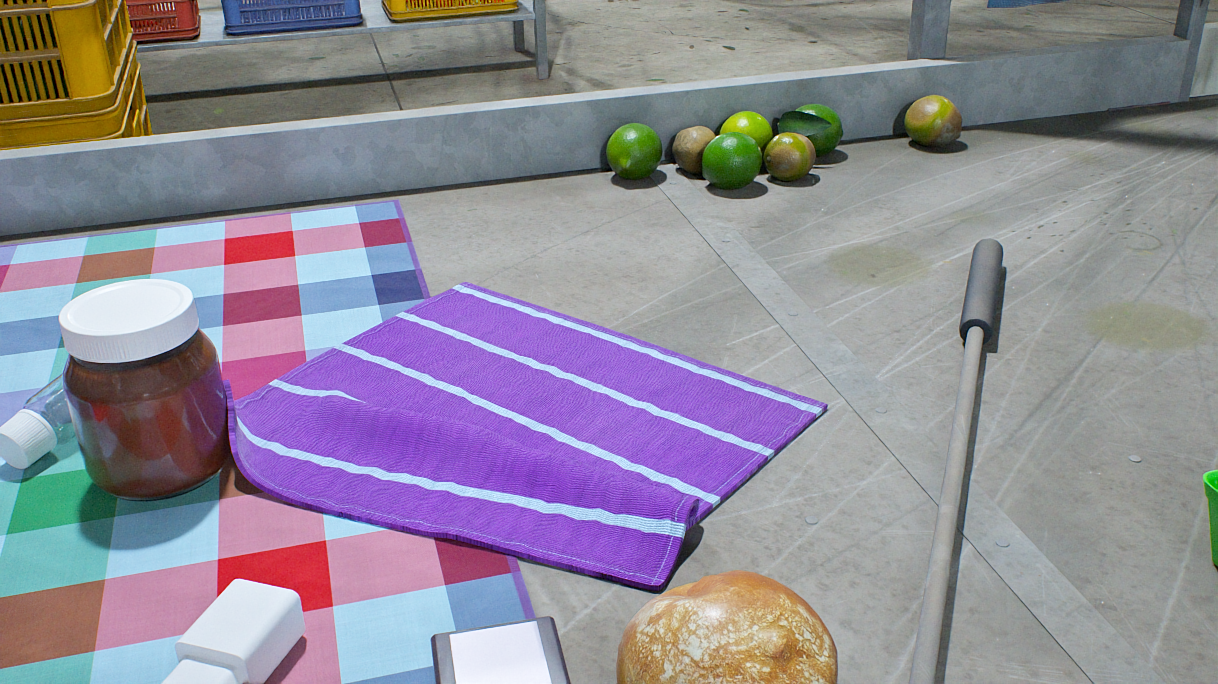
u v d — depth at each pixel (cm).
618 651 54.3
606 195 112.8
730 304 92.2
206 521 68.7
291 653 59.0
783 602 53.2
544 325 88.8
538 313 90.6
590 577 63.9
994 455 73.3
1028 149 121.7
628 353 84.8
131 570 64.9
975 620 60.4
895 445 74.4
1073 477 71.1
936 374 82.1
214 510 69.6
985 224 104.9
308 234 105.5
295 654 58.9
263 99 388.5
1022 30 447.6
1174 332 86.7
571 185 115.3
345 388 80.1
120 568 65.1
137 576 64.5
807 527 67.4
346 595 62.8
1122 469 71.7
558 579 63.8
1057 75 128.6
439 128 113.1
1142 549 65.1
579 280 96.5
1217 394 79.1
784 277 96.2
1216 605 61.0
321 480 71.5
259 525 68.3
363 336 87.6
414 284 96.0
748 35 448.8
